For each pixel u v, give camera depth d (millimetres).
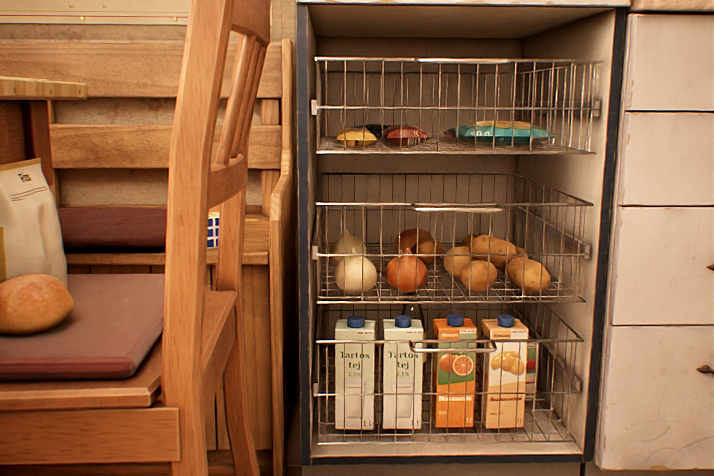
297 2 1058
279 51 1574
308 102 1109
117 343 710
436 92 1638
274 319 1260
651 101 1091
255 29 697
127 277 975
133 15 1591
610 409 1187
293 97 1640
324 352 1721
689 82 1087
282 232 1284
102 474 1061
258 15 708
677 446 1204
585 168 1220
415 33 1510
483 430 1316
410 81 1631
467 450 1240
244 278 1271
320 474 1279
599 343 1196
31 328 719
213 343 787
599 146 1156
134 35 1603
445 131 1539
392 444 1261
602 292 1179
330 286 1718
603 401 1197
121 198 1672
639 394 1183
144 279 965
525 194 1601
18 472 1057
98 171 1658
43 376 667
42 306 724
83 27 1596
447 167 1672
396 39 1612
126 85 1574
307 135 1114
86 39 1601
